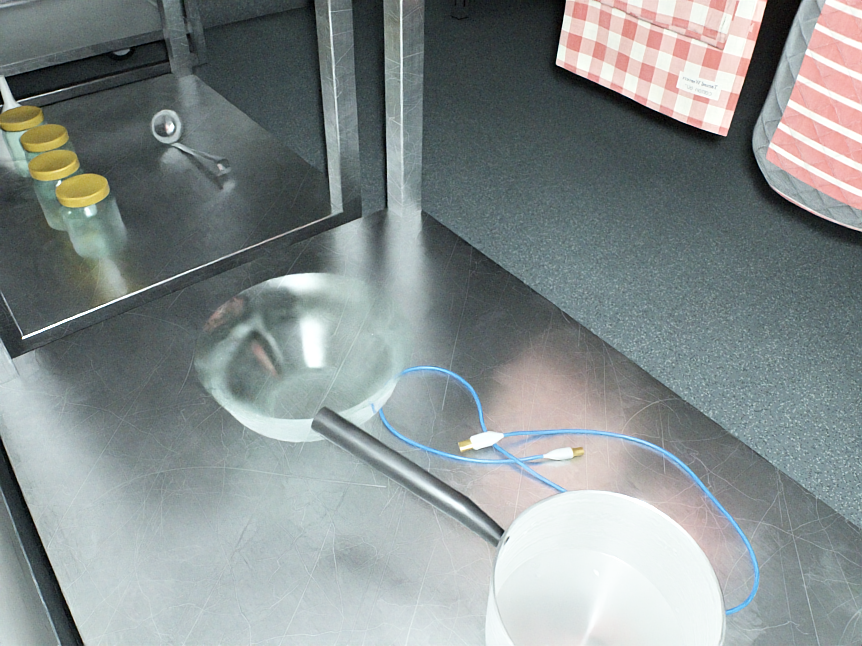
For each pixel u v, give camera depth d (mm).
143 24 1553
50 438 662
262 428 679
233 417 688
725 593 559
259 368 740
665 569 539
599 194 1403
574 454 656
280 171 1120
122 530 590
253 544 584
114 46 1441
